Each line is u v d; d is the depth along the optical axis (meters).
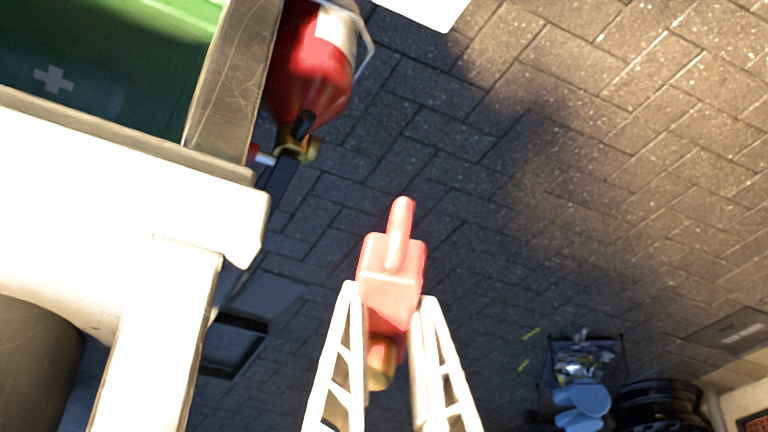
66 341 0.360
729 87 1.321
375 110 1.409
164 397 0.218
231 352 2.373
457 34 1.247
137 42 0.532
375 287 0.141
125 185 0.242
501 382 2.518
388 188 1.613
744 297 1.972
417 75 1.327
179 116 0.598
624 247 1.780
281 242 1.814
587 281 1.923
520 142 1.472
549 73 1.315
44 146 0.235
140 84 0.569
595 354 2.263
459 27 1.231
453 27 1.232
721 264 1.833
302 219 1.726
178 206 0.247
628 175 1.547
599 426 2.324
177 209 0.246
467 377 2.492
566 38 1.243
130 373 0.217
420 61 1.304
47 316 0.352
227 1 0.349
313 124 0.618
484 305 2.055
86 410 0.477
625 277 1.904
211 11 0.526
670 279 1.902
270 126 1.455
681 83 1.318
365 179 1.595
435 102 1.384
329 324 2.186
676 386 2.450
